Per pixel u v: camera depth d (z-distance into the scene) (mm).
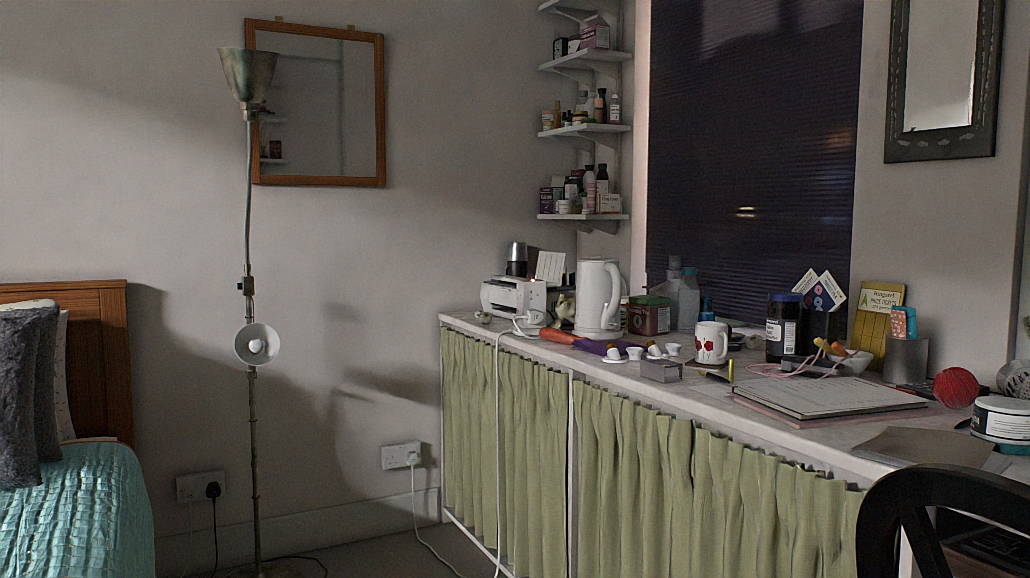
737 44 2198
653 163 2587
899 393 1432
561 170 2932
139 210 2252
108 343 2181
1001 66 1493
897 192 1713
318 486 2596
